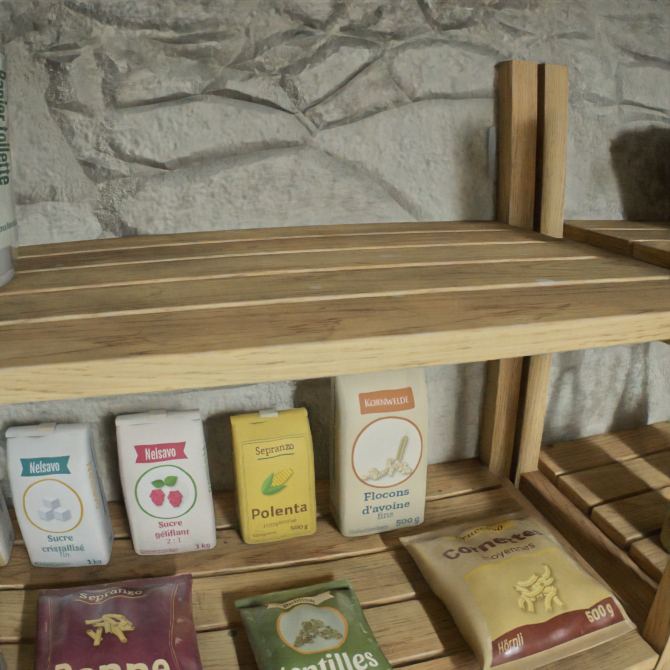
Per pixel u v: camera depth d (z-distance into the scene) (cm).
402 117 64.9
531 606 46.2
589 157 71.5
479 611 46.4
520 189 66.4
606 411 84.2
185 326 30.0
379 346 28.1
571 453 79.4
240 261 46.2
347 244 53.0
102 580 55.7
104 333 29.0
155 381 26.2
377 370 28.5
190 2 56.2
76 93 56.3
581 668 43.5
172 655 40.8
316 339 27.8
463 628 46.9
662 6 67.4
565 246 52.6
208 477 59.8
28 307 34.3
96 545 56.7
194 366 26.4
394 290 36.6
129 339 28.1
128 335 28.7
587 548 63.1
